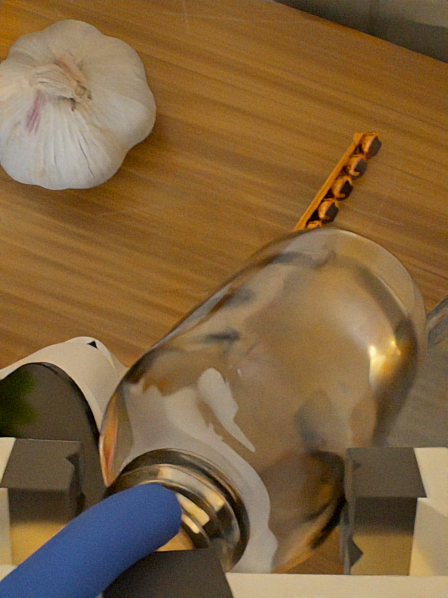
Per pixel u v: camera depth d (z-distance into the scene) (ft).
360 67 1.233
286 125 1.231
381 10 1.315
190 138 1.240
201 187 1.229
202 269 1.214
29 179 1.180
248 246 1.212
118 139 1.155
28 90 1.121
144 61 1.262
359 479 0.532
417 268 1.188
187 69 1.255
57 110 1.117
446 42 1.321
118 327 1.213
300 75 1.239
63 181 1.164
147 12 1.272
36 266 1.235
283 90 1.238
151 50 1.264
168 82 1.255
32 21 1.287
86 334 1.216
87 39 1.141
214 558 0.415
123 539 0.381
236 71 1.248
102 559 0.365
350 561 0.536
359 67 1.233
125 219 1.233
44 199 1.247
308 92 1.235
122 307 1.217
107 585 0.369
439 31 1.302
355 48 1.237
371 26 1.365
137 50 1.266
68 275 1.229
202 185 1.230
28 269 1.236
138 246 1.226
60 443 0.563
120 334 1.212
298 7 1.399
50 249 1.237
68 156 1.136
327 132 1.224
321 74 1.236
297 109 1.233
